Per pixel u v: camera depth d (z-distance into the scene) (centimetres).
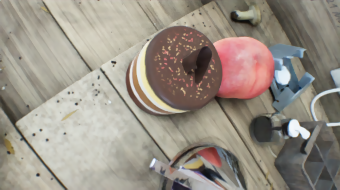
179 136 27.1
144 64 18.9
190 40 20.5
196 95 19.9
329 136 34.4
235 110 31.7
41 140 20.3
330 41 34.9
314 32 36.3
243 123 32.1
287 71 36.1
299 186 32.4
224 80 24.4
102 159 22.7
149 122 25.6
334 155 36.0
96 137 22.8
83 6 26.9
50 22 24.9
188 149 27.2
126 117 24.5
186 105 19.3
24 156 19.4
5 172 18.3
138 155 24.5
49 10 25.0
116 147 23.5
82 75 25.8
